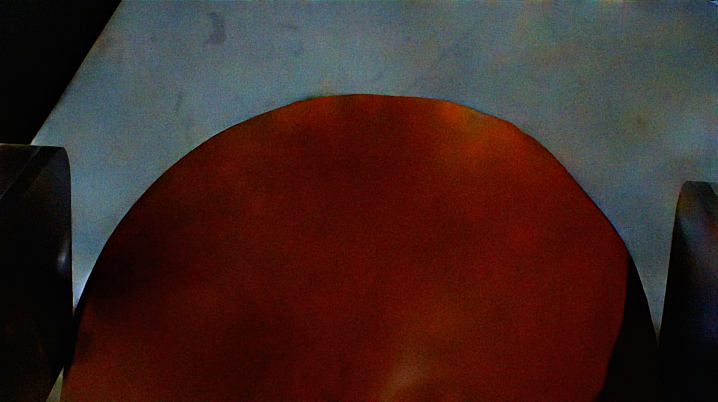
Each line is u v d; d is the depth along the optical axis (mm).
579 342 121
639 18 252
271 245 120
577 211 129
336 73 273
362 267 117
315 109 133
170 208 129
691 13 248
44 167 127
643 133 254
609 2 253
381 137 125
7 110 458
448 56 265
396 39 268
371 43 270
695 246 128
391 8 268
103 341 127
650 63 252
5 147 131
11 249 116
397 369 113
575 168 259
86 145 295
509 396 116
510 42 260
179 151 288
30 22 436
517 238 122
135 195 293
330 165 123
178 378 120
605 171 257
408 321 114
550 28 258
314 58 275
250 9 278
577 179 259
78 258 299
